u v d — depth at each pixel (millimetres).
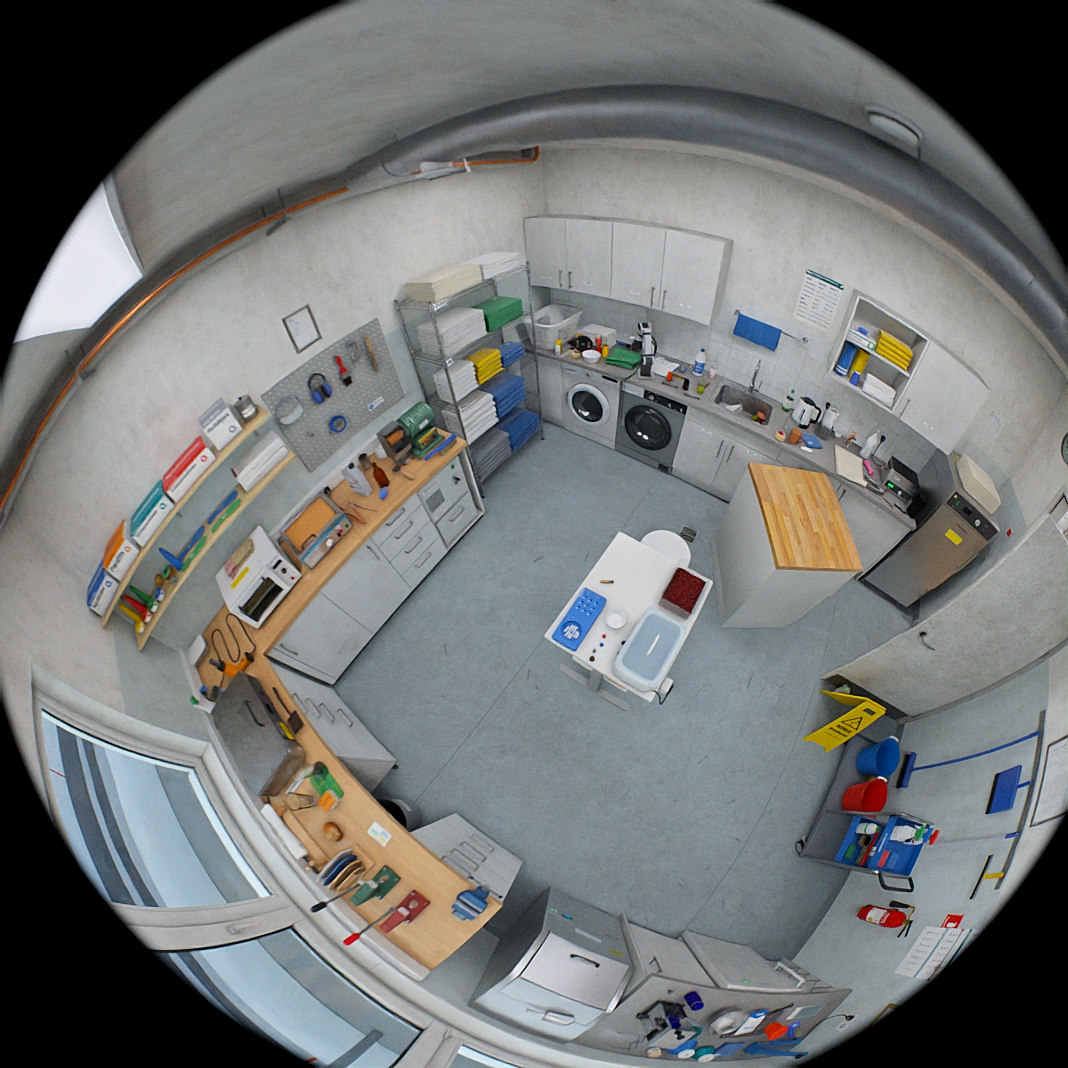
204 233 546
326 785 1134
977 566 1453
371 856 969
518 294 2698
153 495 949
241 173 279
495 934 1218
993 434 1134
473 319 2066
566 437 3589
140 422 804
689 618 1699
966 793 627
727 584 2358
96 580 661
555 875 1541
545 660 2363
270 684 1388
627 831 1692
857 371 1711
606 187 1873
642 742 2019
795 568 1648
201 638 1435
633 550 1933
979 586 805
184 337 840
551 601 2607
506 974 649
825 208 1124
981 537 1284
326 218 1103
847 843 1032
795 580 1754
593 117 375
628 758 1967
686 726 2051
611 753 1993
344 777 1169
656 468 3281
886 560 2131
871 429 2051
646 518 2985
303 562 1701
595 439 3491
